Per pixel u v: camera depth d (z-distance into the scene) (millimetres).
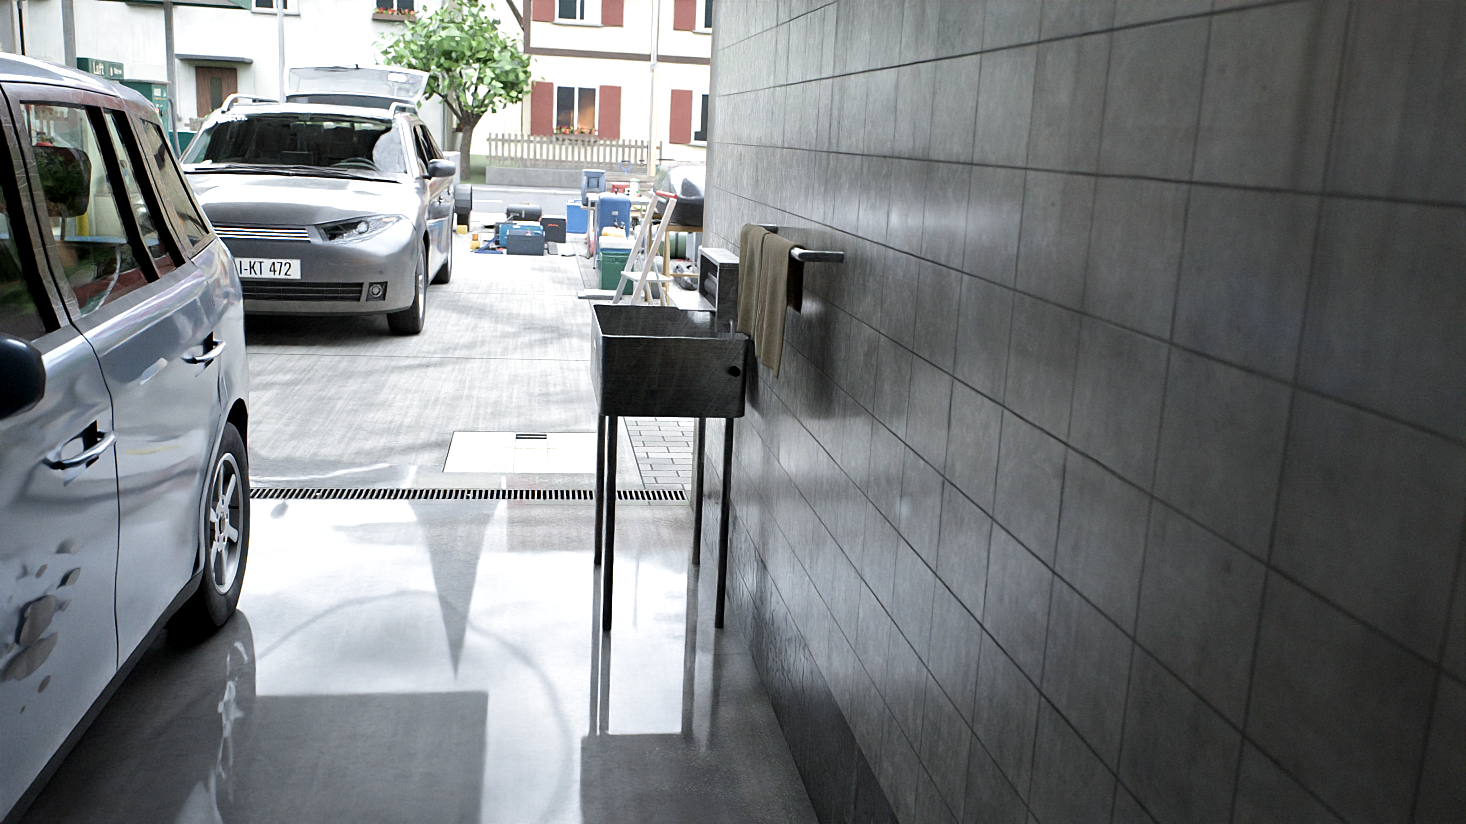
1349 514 919
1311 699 960
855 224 2351
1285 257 1002
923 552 1913
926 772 1882
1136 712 1236
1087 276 1361
